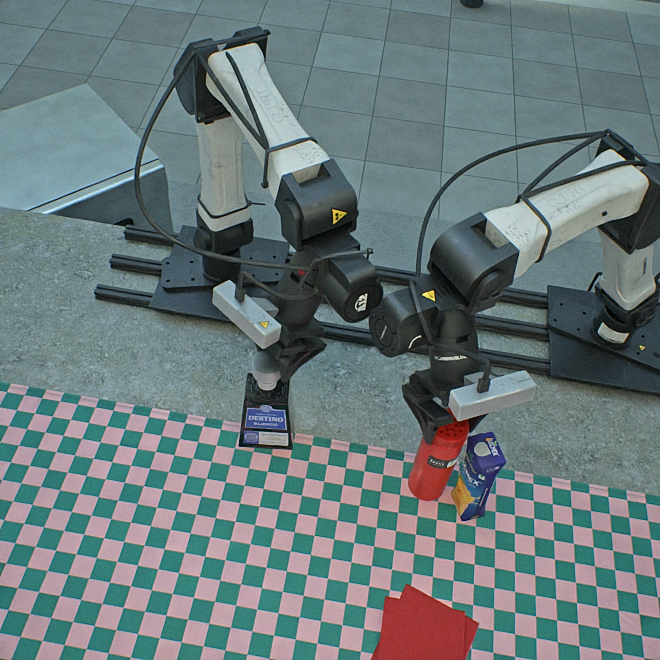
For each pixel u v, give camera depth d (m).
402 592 0.933
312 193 0.780
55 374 1.112
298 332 0.859
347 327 1.186
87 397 1.090
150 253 1.283
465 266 0.744
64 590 0.913
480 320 1.216
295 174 0.795
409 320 0.757
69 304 1.199
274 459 1.049
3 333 1.153
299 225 0.787
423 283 0.784
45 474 1.008
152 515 0.983
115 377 1.117
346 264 0.788
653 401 1.164
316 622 0.912
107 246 1.286
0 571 0.922
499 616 0.933
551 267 2.541
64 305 1.197
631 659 0.912
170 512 0.987
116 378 1.116
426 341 0.789
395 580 0.952
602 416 1.139
